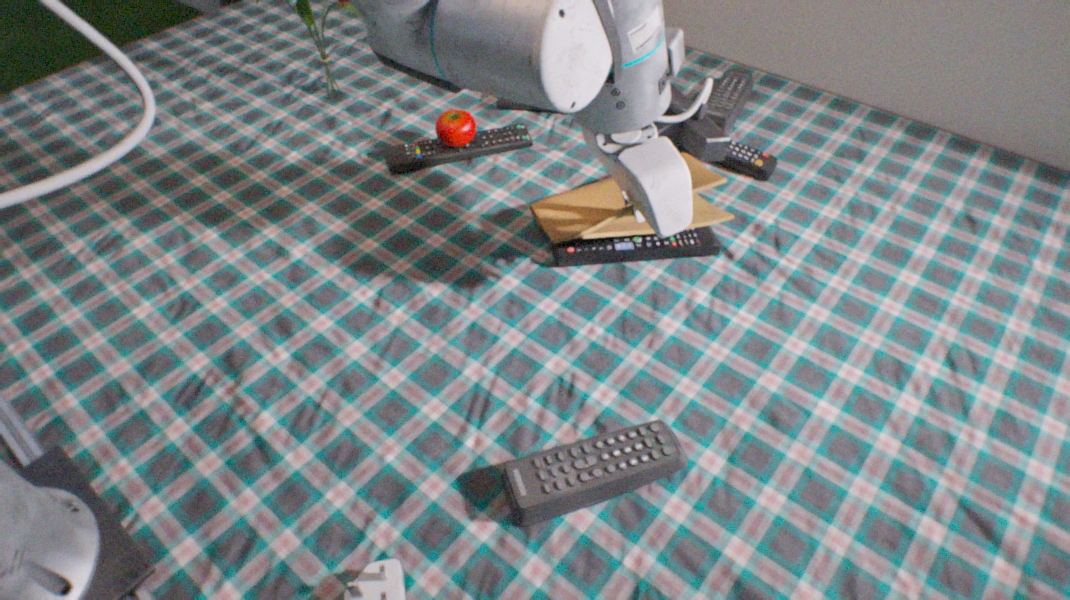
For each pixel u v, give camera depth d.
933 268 0.799
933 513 0.582
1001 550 0.556
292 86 1.153
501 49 0.505
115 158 0.339
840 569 0.550
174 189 0.950
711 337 0.732
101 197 0.942
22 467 0.636
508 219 0.883
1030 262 0.802
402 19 0.539
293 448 0.646
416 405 0.678
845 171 0.941
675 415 0.662
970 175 0.929
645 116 0.630
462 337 0.741
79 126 1.082
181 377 0.710
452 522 0.589
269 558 0.569
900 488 0.600
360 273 0.817
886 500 0.592
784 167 0.951
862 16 0.998
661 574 0.552
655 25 0.577
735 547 0.567
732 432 0.647
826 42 1.054
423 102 1.102
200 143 1.033
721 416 0.660
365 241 0.859
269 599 0.545
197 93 1.146
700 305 0.766
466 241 0.854
